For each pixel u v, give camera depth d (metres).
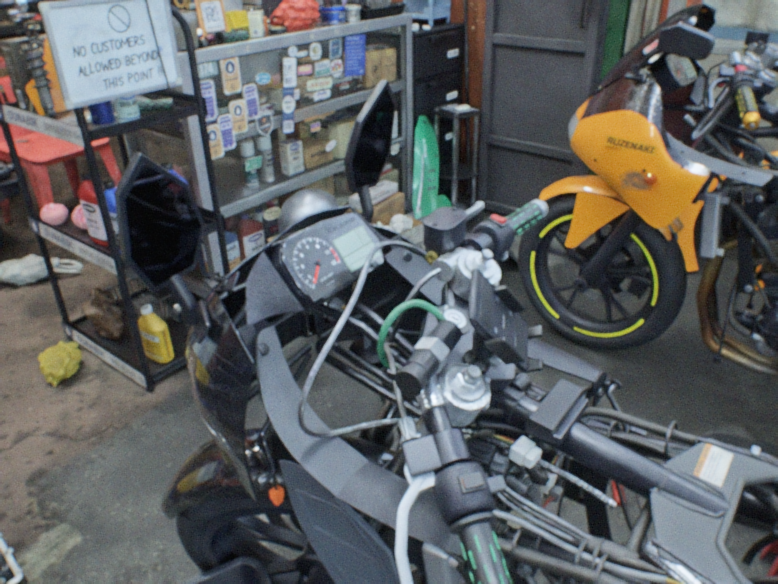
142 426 1.951
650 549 0.629
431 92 3.093
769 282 1.719
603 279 2.101
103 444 1.884
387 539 0.986
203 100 1.943
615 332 2.144
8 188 2.805
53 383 2.119
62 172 4.091
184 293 0.792
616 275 2.098
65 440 1.902
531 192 3.179
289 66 2.331
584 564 0.662
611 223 1.998
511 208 3.262
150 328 2.115
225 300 1.044
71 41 1.567
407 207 3.191
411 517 0.687
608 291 2.148
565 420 0.737
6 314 2.550
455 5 3.203
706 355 2.214
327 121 2.929
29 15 1.759
